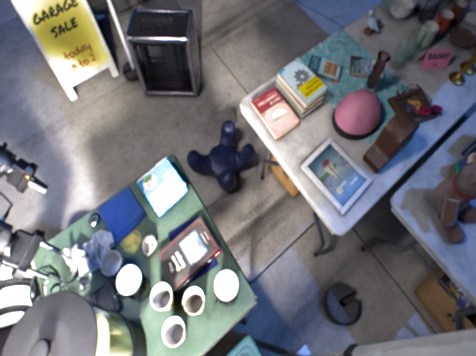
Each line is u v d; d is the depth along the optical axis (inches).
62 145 86.71
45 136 88.07
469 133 52.94
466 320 58.41
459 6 62.50
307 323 66.34
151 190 46.07
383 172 49.38
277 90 57.11
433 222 45.58
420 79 58.61
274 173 82.13
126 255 44.12
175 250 43.22
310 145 51.63
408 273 71.22
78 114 91.74
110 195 79.78
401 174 49.26
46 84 97.07
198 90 96.20
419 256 56.68
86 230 45.77
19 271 30.02
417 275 71.03
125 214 46.70
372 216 77.55
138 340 37.81
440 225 44.70
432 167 49.85
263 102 54.23
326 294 66.99
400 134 44.38
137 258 43.94
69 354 23.98
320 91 52.30
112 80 97.99
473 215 43.96
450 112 55.01
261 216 77.41
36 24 79.79
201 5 115.38
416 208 46.58
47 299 26.11
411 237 75.12
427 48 62.48
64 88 90.76
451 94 56.93
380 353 27.62
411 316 67.07
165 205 45.45
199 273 42.90
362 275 70.97
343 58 60.99
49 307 25.69
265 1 116.67
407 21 66.27
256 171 83.23
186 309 37.64
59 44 84.90
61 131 88.89
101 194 79.90
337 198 46.83
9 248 29.44
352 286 69.85
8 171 39.54
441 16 61.22
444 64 59.33
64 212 77.58
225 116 91.61
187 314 40.65
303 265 71.96
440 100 56.26
